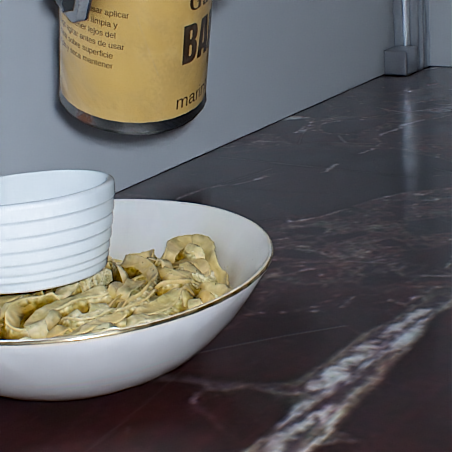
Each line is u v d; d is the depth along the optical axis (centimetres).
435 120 102.9
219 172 90.6
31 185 60.7
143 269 58.5
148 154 89.9
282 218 78.4
